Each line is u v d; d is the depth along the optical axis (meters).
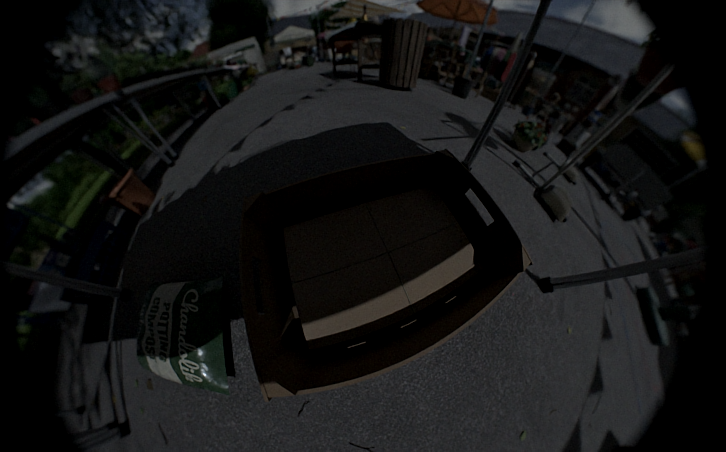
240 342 0.243
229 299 0.294
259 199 0.248
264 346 0.146
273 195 0.268
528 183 0.526
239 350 0.232
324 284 0.258
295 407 0.177
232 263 0.344
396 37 0.723
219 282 0.271
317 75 2.042
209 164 0.619
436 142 0.630
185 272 0.317
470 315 0.158
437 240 0.296
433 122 0.767
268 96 1.345
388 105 0.891
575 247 0.318
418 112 0.845
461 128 0.767
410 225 0.315
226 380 0.161
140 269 0.294
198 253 0.354
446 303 0.279
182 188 0.537
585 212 0.435
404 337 0.205
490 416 0.125
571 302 0.214
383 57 0.951
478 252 0.304
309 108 0.885
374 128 0.676
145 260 0.318
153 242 0.366
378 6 2.487
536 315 0.232
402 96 1.066
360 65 1.262
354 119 0.738
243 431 0.121
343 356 0.206
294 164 0.538
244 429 0.124
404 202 0.345
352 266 0.275
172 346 0.135
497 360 0.200
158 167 0.784
